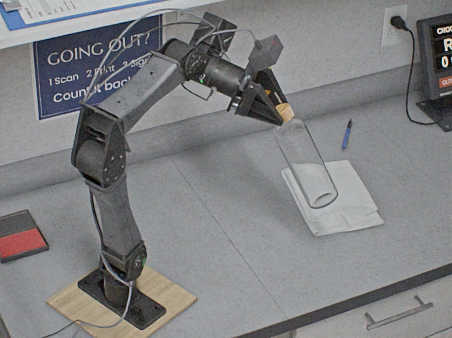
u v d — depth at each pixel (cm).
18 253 226.6
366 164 257.8
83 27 200.0
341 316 226.3
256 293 221.2
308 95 268.2
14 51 226.5
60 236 234.0
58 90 236.6
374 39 270.4
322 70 268.4
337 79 272.4
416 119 273.9
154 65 197.0
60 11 201.1
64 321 213.0
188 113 257.1
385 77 276.6
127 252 206.6
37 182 245.9
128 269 208.7
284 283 223.8
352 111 276.0
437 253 232.2
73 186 248.3
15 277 222.9
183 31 243.3
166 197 245.9
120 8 202.9
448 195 248.8
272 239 235.0
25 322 212.4
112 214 200.7
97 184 194.0
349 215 241.5
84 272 224.9
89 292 217.5
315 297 220.6
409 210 244.1
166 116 254.7
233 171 254.4
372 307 229.5
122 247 205.3
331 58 267.5
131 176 251.9
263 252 231.5
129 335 209.4
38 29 196.6
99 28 232.4
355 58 271.1
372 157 260.2
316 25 259.5
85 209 241.7
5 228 235.0
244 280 224.3
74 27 199.2
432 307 239.9
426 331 244.4
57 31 198.0
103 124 189.2
